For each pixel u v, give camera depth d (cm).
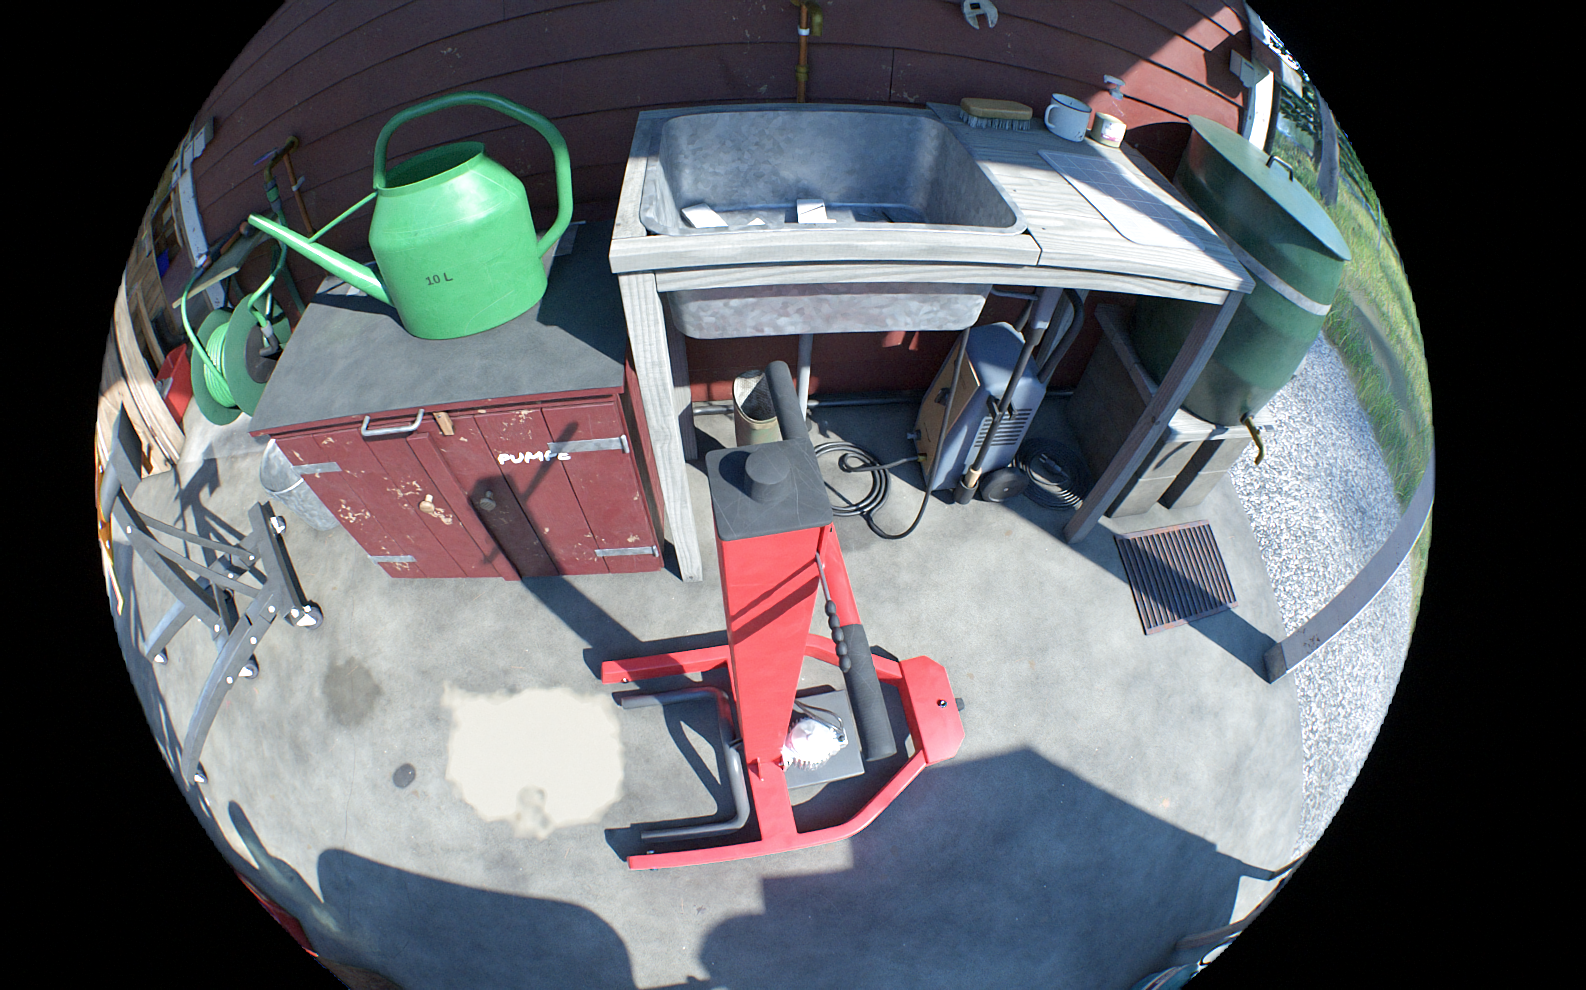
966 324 90.0
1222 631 130.2
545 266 103.4
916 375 172.4
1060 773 113.5
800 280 76.3
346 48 71.9
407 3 68.9
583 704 124.4
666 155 95.1
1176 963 68.2
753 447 39.5
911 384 174.9
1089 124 106.0
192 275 87.4
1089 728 119.2
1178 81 91.3
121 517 64.1
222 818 80.6
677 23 88.3
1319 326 84.5
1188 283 77.6
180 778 77.1
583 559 132.0
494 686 125.4
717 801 113.0
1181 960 68.1
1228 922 69.8
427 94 89.0
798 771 113.7
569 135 105.2
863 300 84.4
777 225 72.0
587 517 118.2
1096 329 161.2
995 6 84.6
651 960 90.0
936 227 73.0
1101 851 100.2
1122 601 138.0
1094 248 73.7
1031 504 155.5
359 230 111.6
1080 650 131.0
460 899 93.2
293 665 121.5
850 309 85.7
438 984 74.7
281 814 93.6
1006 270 76.4
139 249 124.8
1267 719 111.7
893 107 99.7
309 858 88.0
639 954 90.7
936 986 84.5
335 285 105.4
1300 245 71.6
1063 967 81.8
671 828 109.1
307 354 92.5
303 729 111.3
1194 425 118.4
